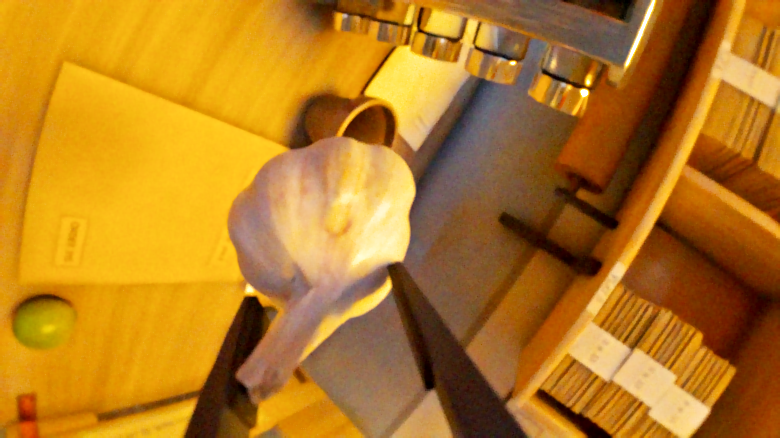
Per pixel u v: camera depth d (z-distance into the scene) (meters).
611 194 0.572
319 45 0.353
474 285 0.671
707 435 0.332
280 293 0.077
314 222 0.068
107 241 0.253
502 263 0.652
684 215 0.385
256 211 0.069
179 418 0.424
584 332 0.338
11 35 0.126
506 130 0.694
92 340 0.296
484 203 0.691
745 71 0.274
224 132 0.308
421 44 0.237
